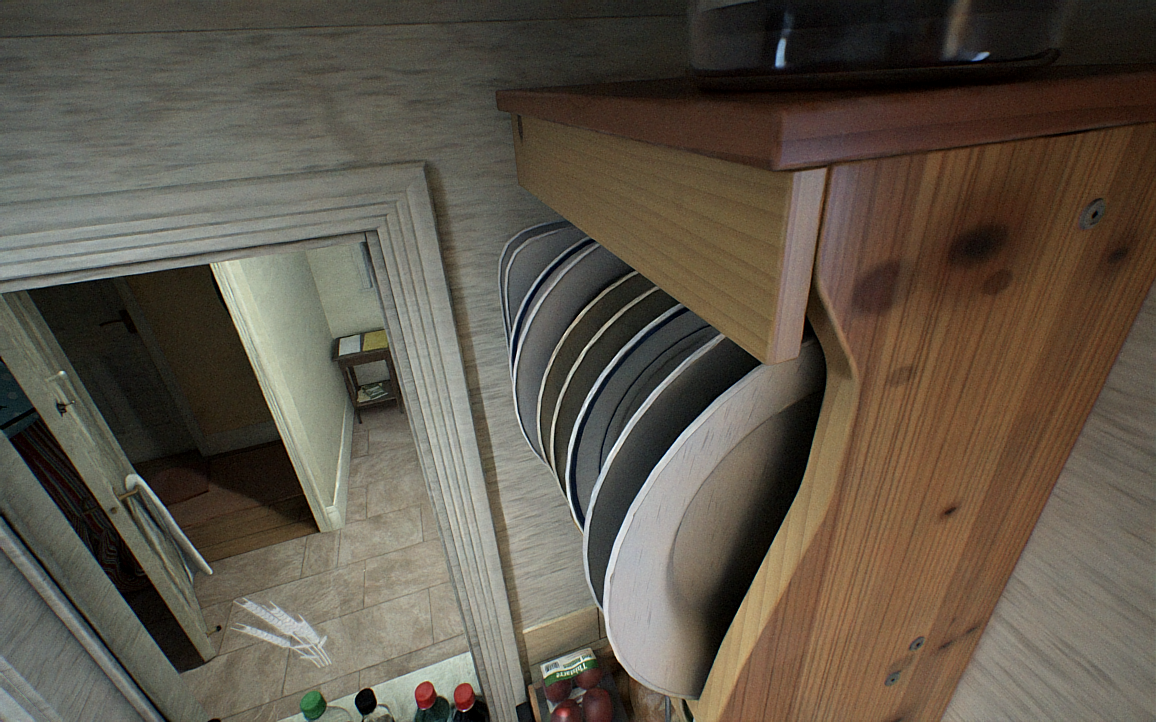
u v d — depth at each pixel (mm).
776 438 298
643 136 235
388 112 517
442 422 673
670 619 312
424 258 573
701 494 296
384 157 533
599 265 437
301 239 530
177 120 465
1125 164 222
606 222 336
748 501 313
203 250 504
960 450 278
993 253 218
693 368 277
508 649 903
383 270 579
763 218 185
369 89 504
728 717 321
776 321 193
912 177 186
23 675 644
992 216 208
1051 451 314
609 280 450
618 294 413
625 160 288
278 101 484
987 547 343
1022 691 388
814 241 183
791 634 302
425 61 509
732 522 316
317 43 475
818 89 210
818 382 267
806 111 153
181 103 461
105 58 432
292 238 525
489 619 866
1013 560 367
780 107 152
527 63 540
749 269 200
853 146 164
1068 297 251
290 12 456
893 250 198
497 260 620
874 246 194
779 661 312
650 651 312
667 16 567
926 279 211
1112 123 200
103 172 463
